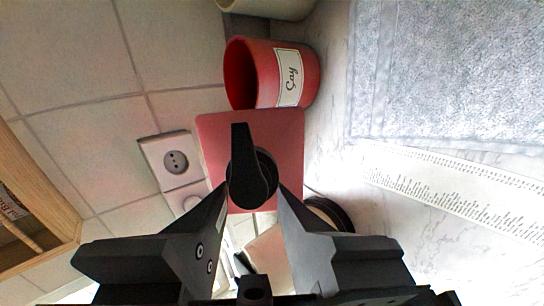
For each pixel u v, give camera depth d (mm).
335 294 55
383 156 243
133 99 230
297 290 102
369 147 250
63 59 165
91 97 200
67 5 143
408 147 214
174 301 56
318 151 325
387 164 244
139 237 53
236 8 178
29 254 189
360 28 186
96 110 211
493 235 188
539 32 100
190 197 324
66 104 188
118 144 246
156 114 257
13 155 154
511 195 161
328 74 244
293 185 141
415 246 268
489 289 213
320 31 221
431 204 225
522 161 145
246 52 233
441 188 208
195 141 314
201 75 265
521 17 103
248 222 512
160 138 249
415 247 269
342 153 290
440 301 73
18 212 171
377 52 187
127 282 57
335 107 261
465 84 148
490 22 116
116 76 205
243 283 56
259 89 209
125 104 227
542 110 119
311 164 353
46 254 192
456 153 182
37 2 129
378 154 247
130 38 193
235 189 87
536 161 138
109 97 213
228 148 120
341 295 55
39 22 137
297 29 241
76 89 187
